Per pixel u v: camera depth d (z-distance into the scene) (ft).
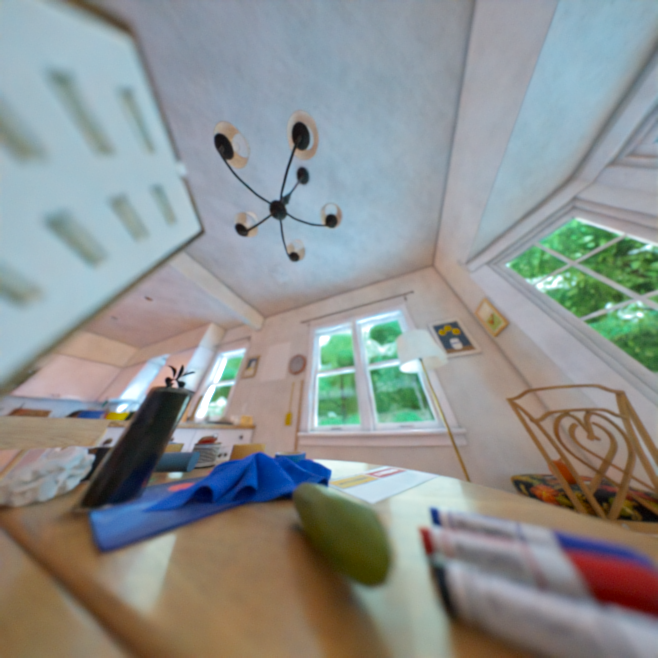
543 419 2.000
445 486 0.795
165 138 0.354
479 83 2.818
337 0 2.494
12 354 0.203
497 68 2.476
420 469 3.424
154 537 0.441
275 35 2.724
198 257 6.349
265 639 0.221
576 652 0.179
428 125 3.622
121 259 0.312
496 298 3.786
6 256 0.187
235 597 0.280
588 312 12.853
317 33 2.718
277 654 0.206
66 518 0.533
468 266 4.556
